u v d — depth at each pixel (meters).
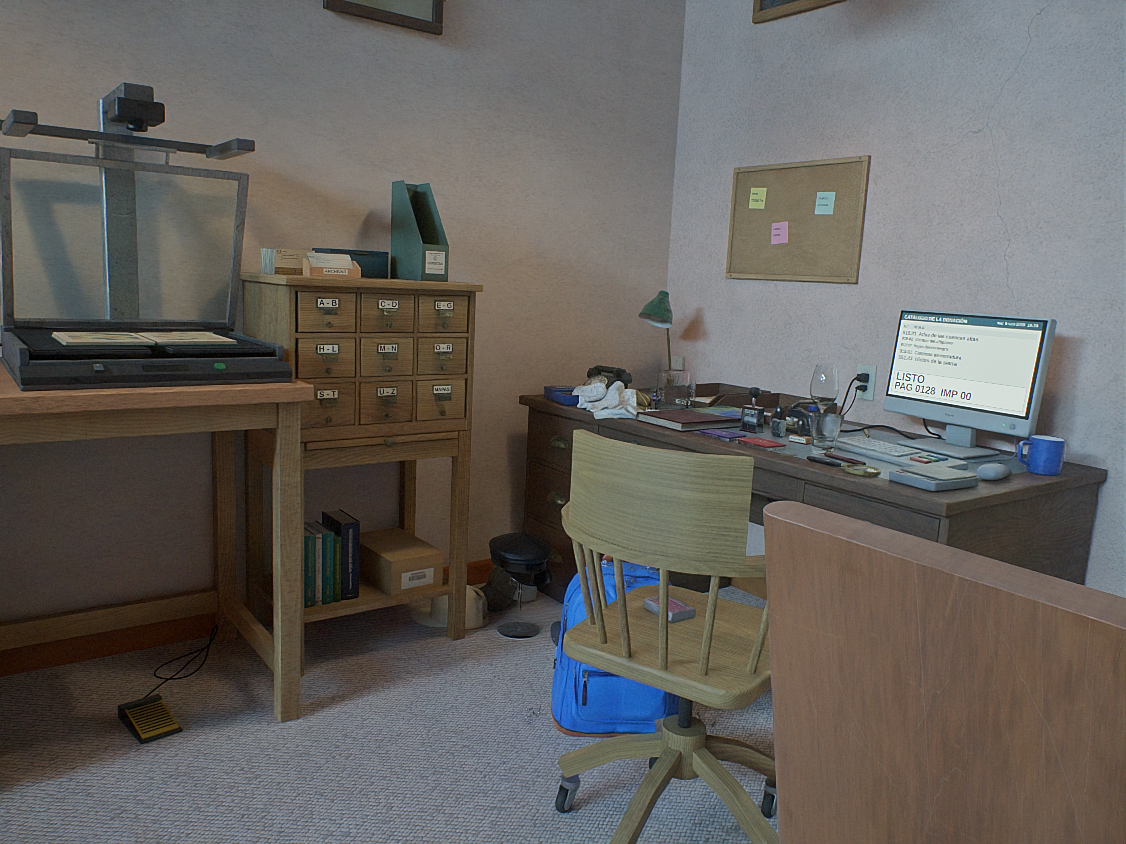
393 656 2.711
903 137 2.792
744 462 1.498
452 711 2.391
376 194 2.897
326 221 2.813
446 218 3.061
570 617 2.256
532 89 3.180
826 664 0.540
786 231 3.174
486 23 3.031
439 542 3.259
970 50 2.600
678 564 1.538
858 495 2.118
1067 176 2.401
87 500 2.532
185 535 2.711
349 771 2.083
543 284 3.347
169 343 2.118
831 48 2.990
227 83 2.573
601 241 3.477
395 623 2.964
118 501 2.582
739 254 3.364
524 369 3.359
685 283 3.628
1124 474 2.329
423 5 2.876
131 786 1.983
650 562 1.560
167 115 2.493
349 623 2.945
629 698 2.225
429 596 2.773
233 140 2.206
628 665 1.676
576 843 1.859
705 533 1.524
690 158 3.564
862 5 2.884
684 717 1.863
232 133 2.603
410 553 2.786
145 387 1.977
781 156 3.189
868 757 0.531
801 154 3.117
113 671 2.525
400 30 2.854
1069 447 2.438
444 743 2.227
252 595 2.808
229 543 2.717
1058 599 0.415
